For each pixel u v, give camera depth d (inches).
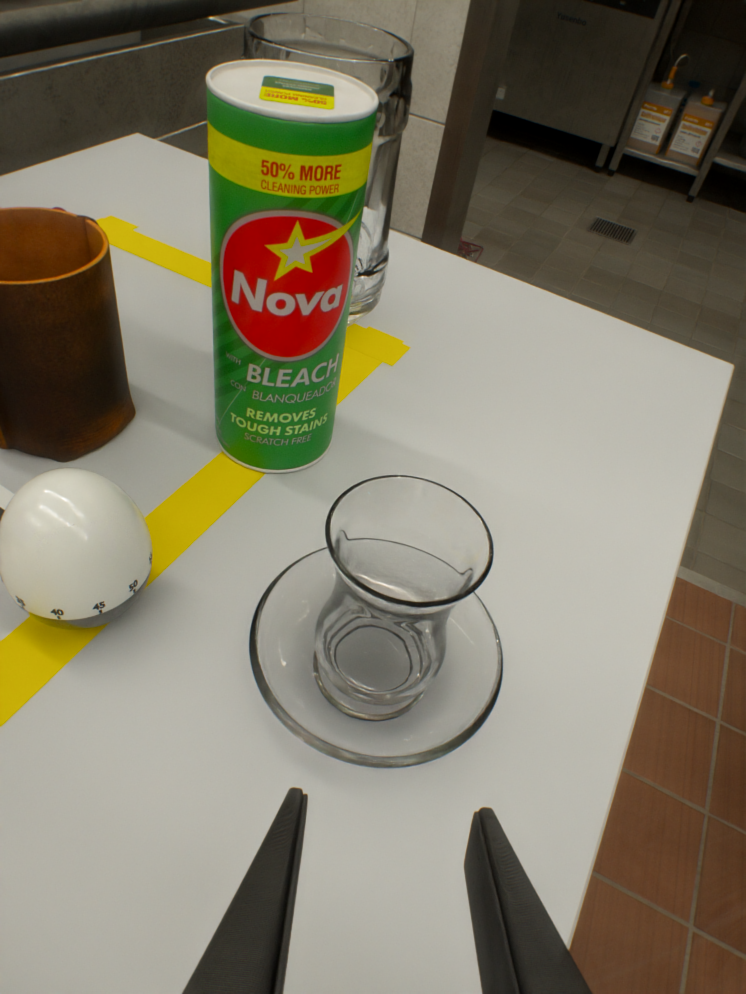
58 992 7.80
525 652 12.04
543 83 132.60
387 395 16.70
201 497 13.47
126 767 9.68
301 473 14.37
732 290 109.04
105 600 9.99
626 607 13.10
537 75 132.22
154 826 9.19
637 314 98.28
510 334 19.58
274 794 9.72
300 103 9.76
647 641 12.60
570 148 148.28
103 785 9.46
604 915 41.98
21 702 10.10
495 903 5.25
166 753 9.90
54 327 11.56
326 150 9.68
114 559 9.79
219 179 10.30
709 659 56.98
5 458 13.45
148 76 29.81
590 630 12.59
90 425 13.39
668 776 49.09
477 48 40.70
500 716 11.10
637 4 118.25
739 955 41.47
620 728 11.26
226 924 4.73
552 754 10.77
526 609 12.72
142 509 13.05
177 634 11.29
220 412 13.74
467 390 17.34
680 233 122.90
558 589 13.17
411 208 48.95
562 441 16.44
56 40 25.44
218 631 11.44
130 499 10.42
